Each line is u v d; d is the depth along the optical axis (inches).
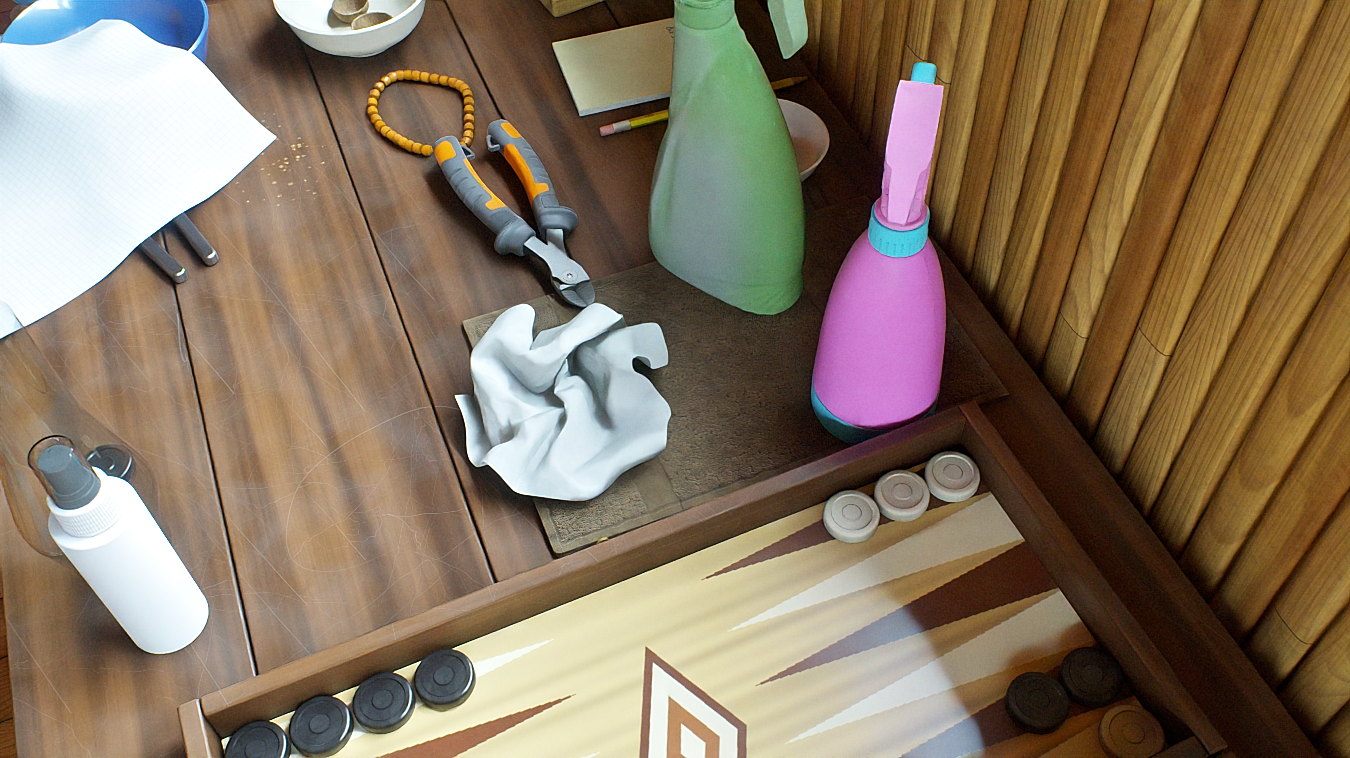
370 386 33.04
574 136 38.86
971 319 33.95
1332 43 21.51
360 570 29.67
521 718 27.06
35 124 37.07
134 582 26.19
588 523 30.10
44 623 29.01
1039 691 26.79
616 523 30.08
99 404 32.89
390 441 31.94
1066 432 31.60
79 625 28.96
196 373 33.45
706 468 31.00
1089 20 27.68
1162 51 25.69
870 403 29.81
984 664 27.56
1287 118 23.03
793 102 37.85
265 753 26.39
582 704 27.22
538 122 39.31
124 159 37.09
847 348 28.97
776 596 28.71
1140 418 30.94
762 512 29.42
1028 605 28.41
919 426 30.08
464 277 35.35
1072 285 31.72
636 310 34.20
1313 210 23.14
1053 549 28.32
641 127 39.04
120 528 25.16
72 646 28.64
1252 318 25.70
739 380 32.64
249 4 43.45
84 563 25.34
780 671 27.58
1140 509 32.11
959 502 30.13
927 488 29.99
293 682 26.51
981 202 34.95
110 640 28.71
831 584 28.86
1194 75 25.02
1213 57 24.35
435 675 27.35
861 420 30.34
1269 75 23.13
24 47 38.72
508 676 27.66
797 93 39.86
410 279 35.35
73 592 29.49
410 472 31.34
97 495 24.71
